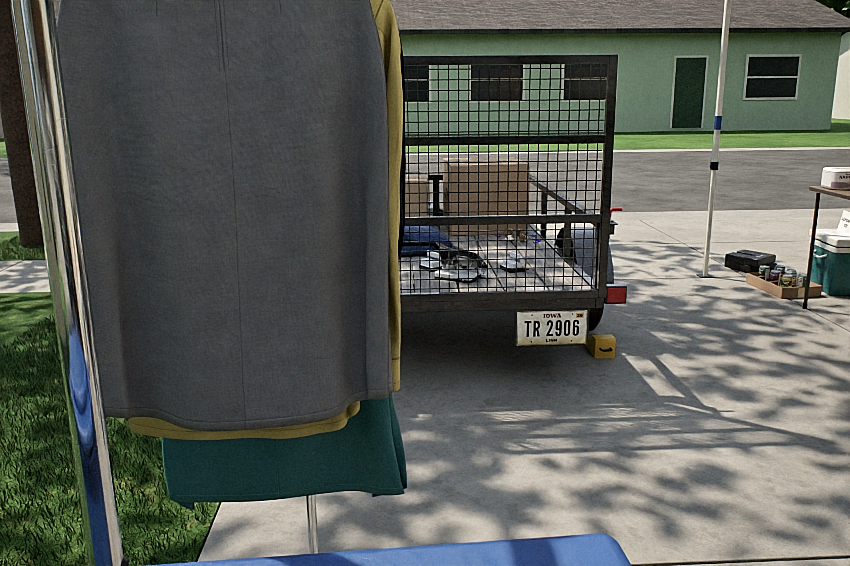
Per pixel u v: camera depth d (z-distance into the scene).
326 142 1.027
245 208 1.046
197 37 0.992
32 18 0.467
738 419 2.935
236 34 0.995
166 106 0.999
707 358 3.596
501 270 3.518
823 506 2.323
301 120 1.014
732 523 2.237
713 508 2.318
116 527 0.566
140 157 1.020
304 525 2.247
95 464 0.544
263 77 1.006
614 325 4.107
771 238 6.411
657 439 2.774
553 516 2.282
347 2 0.998
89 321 0.525
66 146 0.494
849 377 3.347
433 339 3.904
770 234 6.584
